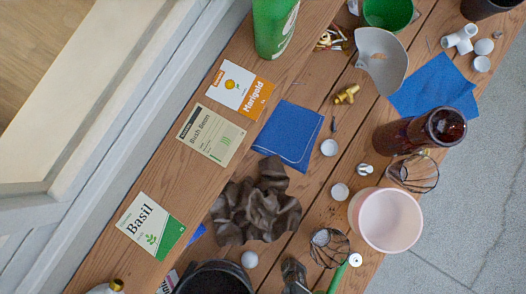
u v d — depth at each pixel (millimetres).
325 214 786
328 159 797
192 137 602
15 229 382
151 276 584
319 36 618
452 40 788
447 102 796
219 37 585
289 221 754
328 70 816
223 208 754
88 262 588
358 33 721
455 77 809
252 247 782
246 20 623
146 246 586
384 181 791
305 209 788
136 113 482
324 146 800
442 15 825
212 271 740
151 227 589
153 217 590
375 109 806
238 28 622
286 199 744
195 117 605
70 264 561
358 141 800
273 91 610
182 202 595
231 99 607
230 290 754
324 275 774
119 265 586
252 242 783
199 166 600
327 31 813
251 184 779
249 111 605
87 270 586
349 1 821
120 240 590
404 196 690
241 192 733
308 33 619
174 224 589
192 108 609
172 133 606
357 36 730
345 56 819
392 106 807
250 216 717
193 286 739
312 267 776
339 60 818
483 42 778
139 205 592
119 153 485
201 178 598
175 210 594
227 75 611
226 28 589
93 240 589
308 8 623
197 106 607
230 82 610
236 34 621
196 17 490
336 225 783
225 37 606
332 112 807
